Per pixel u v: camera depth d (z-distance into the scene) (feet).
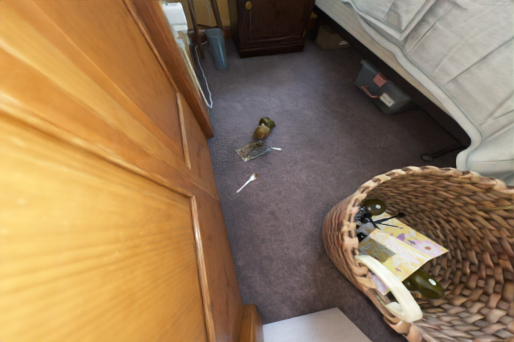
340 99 3.188
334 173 2.431
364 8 2.296
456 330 1.120
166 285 0.563
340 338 1.273
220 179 2.396
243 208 2.192
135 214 0.516
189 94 1.853
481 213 1.433
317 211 2.168
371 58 2.674
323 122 2.909
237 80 3.486
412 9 1.798
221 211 2.025
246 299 1.735
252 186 2.341
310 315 1.641
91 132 0.434
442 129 2.817
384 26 2.116
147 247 0.526
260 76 3.547
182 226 0.825
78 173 0.373
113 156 0.495
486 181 1.238
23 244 0.253
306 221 2.108
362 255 0.999
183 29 1.680
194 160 1.446
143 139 0.687
